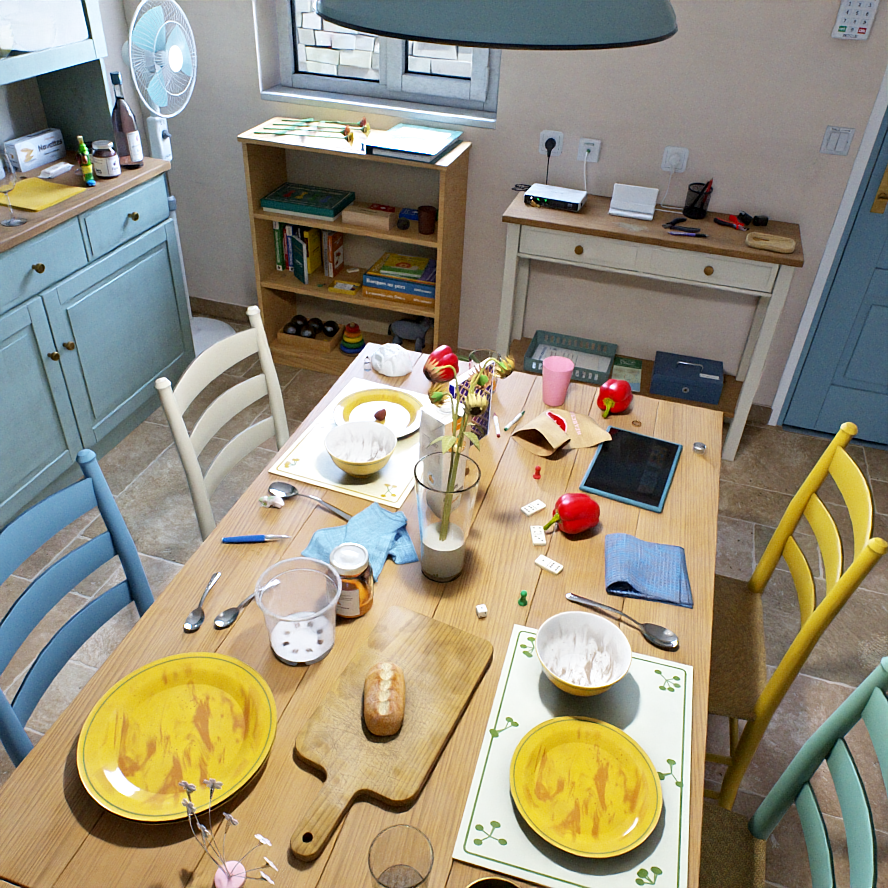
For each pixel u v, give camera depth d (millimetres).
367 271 3129
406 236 2927
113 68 3097
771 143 2665
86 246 2521
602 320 3200
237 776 1055
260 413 3133
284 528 1489
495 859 1004
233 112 3184
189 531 2571
